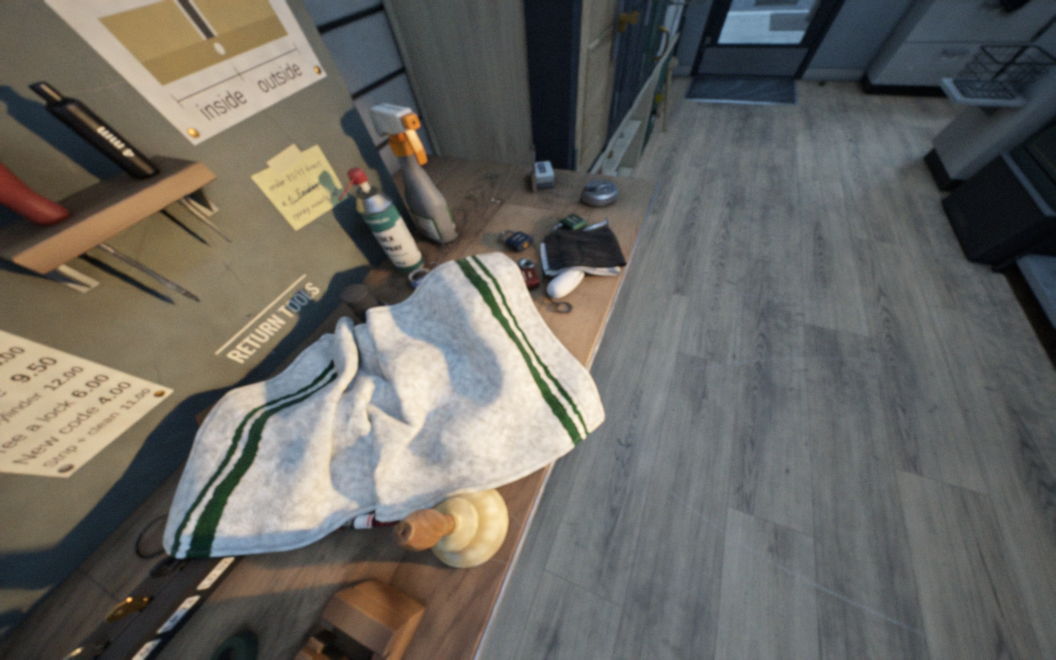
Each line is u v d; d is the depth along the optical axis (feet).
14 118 0.696
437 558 0.973
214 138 1.003
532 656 2.762
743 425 3.766
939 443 3.490
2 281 0.747
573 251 1.695
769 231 5.716
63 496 0.953
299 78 1.156
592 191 2.035
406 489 1.056
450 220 1.774
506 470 1.073
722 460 3.560
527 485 1.074
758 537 3.127
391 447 1.018
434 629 0.878
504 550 0.972
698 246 5.632
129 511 1.113
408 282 1.708
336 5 1.723
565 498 3.460
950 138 6.089
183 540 0.867
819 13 8.400
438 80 2.256
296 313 1.443
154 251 0.962
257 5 0.991
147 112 0.863
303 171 1.271
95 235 0.732
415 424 1.069
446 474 1.067
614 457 3.668
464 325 1.240
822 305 4.684
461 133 2.551
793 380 4.043
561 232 1.774
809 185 6.427
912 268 4.961
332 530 0.995
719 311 4.766
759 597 2.870
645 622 2.832
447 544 0.842
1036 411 3.604
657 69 4.812
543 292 1.588
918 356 4.101
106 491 1.039
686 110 8.919
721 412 3.876
